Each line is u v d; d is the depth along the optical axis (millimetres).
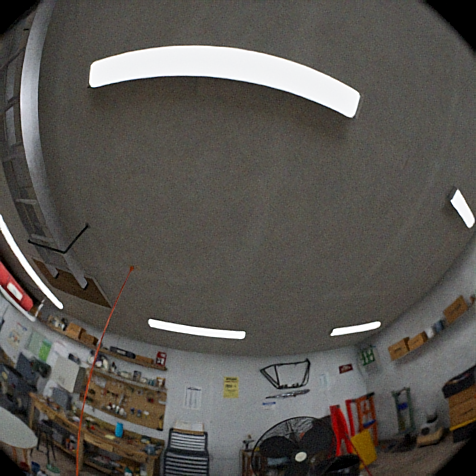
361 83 426
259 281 1321
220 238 1049
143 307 1717
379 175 718
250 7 252
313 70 416
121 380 2100
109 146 664
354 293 1496
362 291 1482
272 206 899
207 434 1566
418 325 1741
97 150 667
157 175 789
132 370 2317
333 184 792
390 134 553
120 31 267
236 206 906
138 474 634
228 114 609
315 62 413
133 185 818
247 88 530
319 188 815
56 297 2006
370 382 2301
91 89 444
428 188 690
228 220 964
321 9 198
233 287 1378
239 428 1854
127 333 2527
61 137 568
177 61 404
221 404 2190
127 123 602
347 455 651
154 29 306
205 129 652
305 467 536
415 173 652
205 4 238
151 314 1822
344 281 1345
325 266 1208
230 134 667
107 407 1565
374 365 2433
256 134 664
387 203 825
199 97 557
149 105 561
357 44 287
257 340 2287
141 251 1139
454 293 1136
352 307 1713
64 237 829
